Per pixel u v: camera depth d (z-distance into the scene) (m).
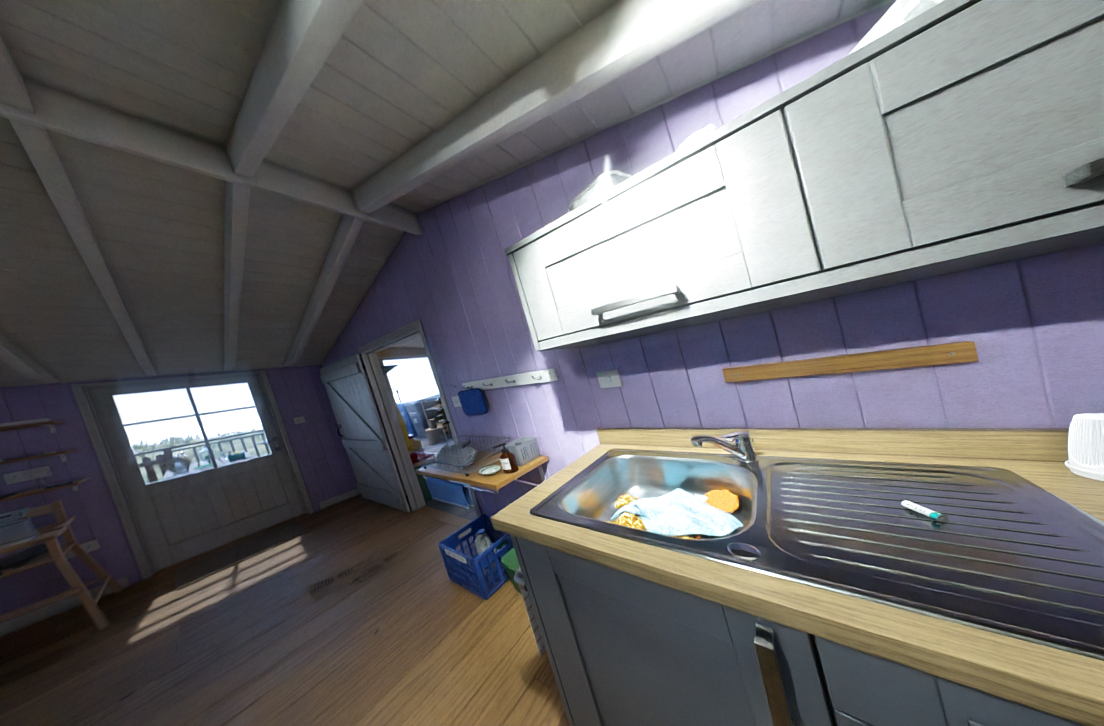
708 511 0.677
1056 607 0.298
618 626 0.552
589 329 0.766
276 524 2.622
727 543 0.467
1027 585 0.326
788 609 0.344
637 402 1.032
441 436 5.162
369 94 0.776
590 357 1.106
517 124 0.760
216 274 1.508
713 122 0.744
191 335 1.908
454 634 1.167
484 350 1.462
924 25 0.366
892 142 0.407
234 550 2.233
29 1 0.560
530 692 0.910
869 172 0.420
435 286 1.589
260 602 1.566
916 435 0.639
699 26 0.515
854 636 0.312
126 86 0.754
